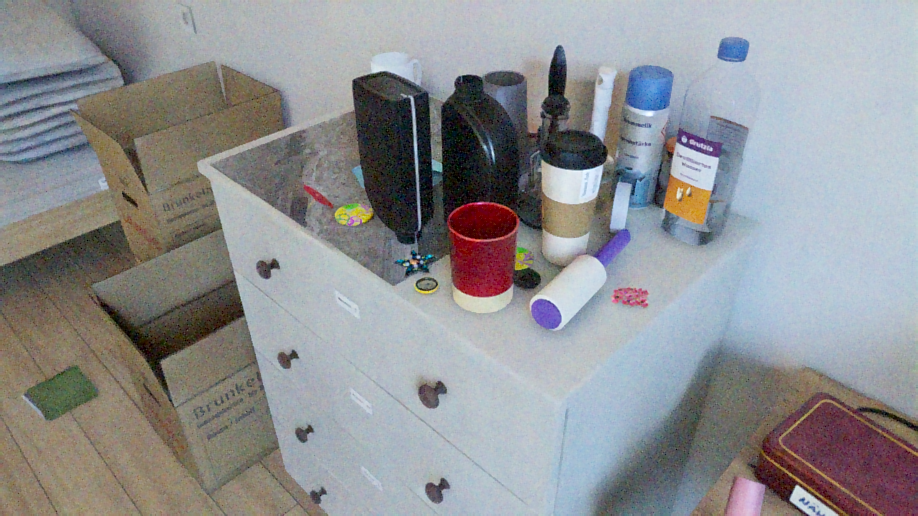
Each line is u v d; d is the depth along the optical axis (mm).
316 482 1487
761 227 991
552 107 872
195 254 1763
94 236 2661
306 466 1489
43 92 2166
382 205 897
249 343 1565
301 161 1130
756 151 946
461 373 830
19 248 2182
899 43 769
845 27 801
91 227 2325
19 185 2182
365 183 921
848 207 889
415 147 830
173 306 1769
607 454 907
